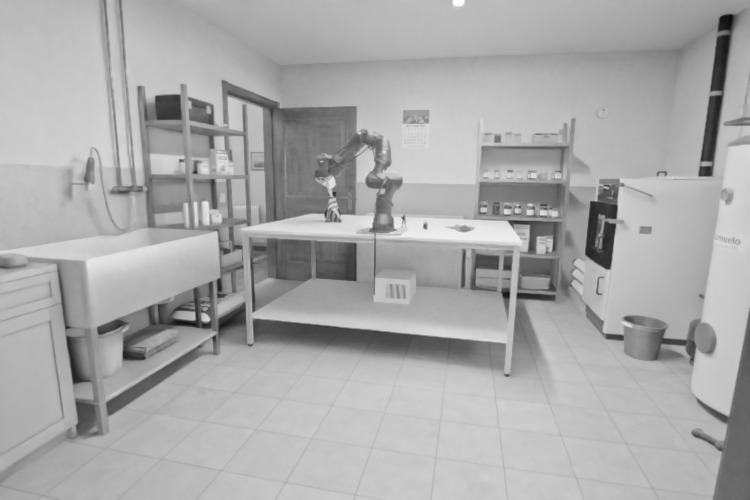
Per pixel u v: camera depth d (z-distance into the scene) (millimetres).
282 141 4692
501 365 2785
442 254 4095
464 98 4417
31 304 1685
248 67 4092
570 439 1991
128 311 2032
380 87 4582
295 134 4649
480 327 2859
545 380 2582
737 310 2020
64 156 2265
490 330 2804
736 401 206
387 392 2413
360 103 4659
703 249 2985
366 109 4656
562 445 1945
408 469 1772
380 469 1770
